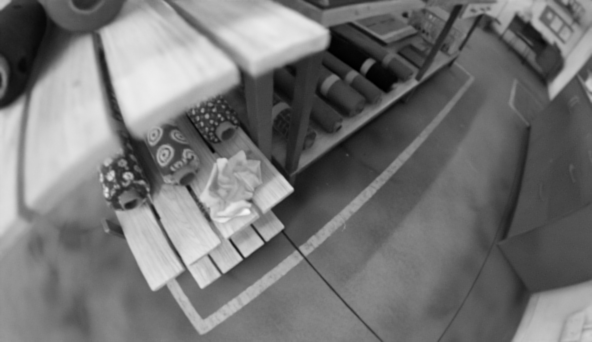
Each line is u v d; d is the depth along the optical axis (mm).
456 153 1356
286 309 856
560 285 643
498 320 813
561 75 2172
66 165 99
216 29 171
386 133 1363
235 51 164
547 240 707
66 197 948
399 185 1191
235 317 818
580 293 467
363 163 1238
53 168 96
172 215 441
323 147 986
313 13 300
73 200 949
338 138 1018
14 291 580
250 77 377
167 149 418
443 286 929
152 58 148
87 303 715
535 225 772
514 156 1442
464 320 834
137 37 164
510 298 874
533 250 806
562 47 2106
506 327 784
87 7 148
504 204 1196
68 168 100
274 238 1002
